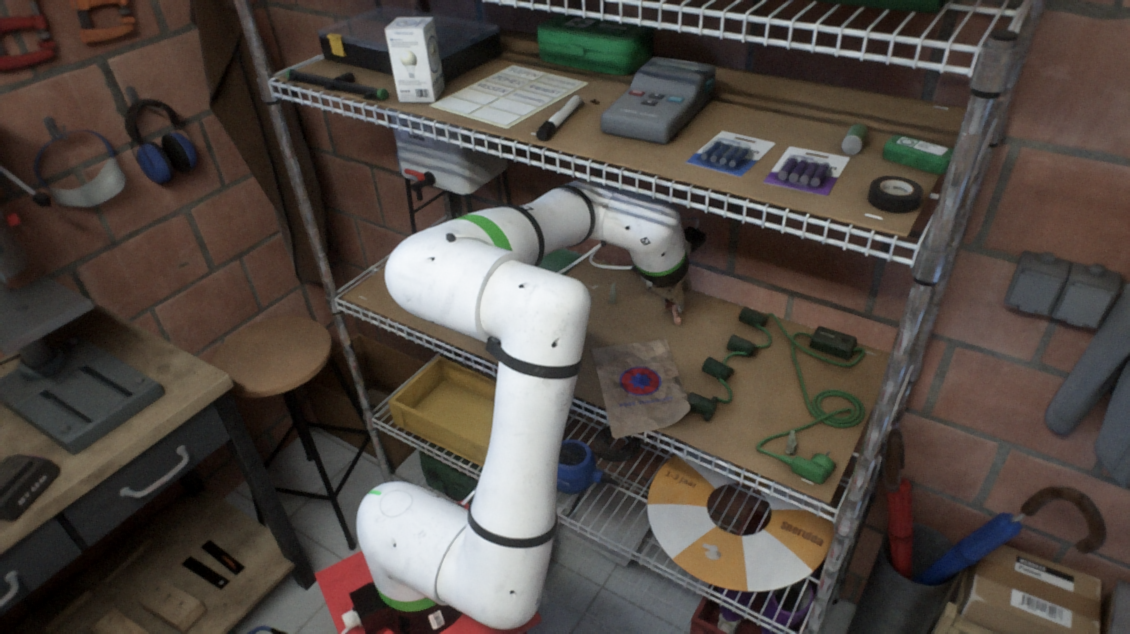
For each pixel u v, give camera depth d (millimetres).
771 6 1233
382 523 1082
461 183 1580
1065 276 1166
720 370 1392
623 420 1340
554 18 1362
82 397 1486
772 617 1636
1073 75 1059
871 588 1688
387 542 1071
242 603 1893
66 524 1406
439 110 1204
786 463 1233
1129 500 1378
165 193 1852
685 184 1525
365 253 2321
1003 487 1514
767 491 1243
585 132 1117
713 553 1555
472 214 1073
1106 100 1054
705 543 1585
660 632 1934
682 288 1452
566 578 2067
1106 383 1199
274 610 2026
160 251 1890
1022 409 1394
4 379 1538
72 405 1469
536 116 1170
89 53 1608
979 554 1435
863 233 889
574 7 1436
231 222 2038
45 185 1587
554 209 1201
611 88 1248
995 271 1277
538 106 1197
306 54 1943
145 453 1483
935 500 1629
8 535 1289
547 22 1345
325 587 1278
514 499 965
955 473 1559
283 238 2096
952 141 1047
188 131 1852
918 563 1728
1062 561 1537
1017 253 1240
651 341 1504
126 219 1790
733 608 1490
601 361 1462
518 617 1022
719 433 1306
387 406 1990
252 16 1296
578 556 2011
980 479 1533
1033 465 1447
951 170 790
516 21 1527
